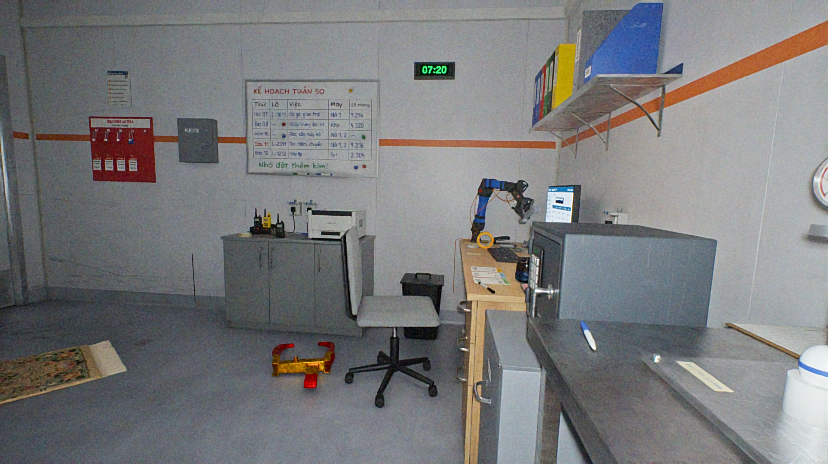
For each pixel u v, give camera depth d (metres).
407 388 2.181
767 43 1.029
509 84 2.980
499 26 2.938
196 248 3.421
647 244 0.872
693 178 1.322
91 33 3.284
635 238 0.873
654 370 0.575
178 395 2.044
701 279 0.868
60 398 1.985
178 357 2.489
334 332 2.943
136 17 3.186
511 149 3.037
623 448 0.400
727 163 1.161
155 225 3.436
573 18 2.785
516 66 2.959
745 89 1.101
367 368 2.218
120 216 3.461
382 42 3.042
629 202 1.791
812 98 0.893
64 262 3.577
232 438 1.710
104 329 2.924
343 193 3.221
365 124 3.116
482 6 2.934
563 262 0.898
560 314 0.912
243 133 3.251
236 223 3.353
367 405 1.999
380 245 3.242
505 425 0.911
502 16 2.890
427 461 1.599
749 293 1.056
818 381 0.430
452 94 3.034
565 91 2.006
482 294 1.435
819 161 0.870
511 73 2.969
